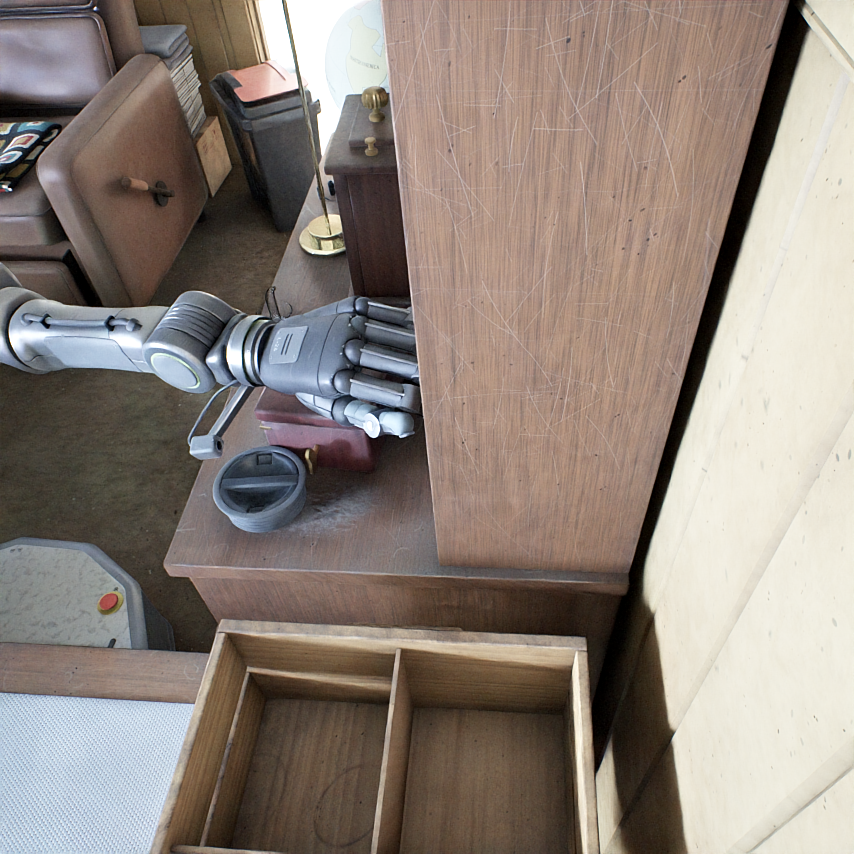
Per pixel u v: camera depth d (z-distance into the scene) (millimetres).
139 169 2141
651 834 572
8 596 1338
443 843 589
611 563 614
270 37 4007
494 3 297
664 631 542
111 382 2113
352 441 684
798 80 310
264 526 668
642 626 627
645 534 622
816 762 279
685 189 352
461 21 303
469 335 434
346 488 707
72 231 1952
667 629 532
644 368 443
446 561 633
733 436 388
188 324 641
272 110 2287
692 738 458
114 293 2106
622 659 725
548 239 379
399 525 673
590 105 325
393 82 324
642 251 380
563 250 384
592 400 467
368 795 617
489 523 583
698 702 446
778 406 325
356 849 589
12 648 740
